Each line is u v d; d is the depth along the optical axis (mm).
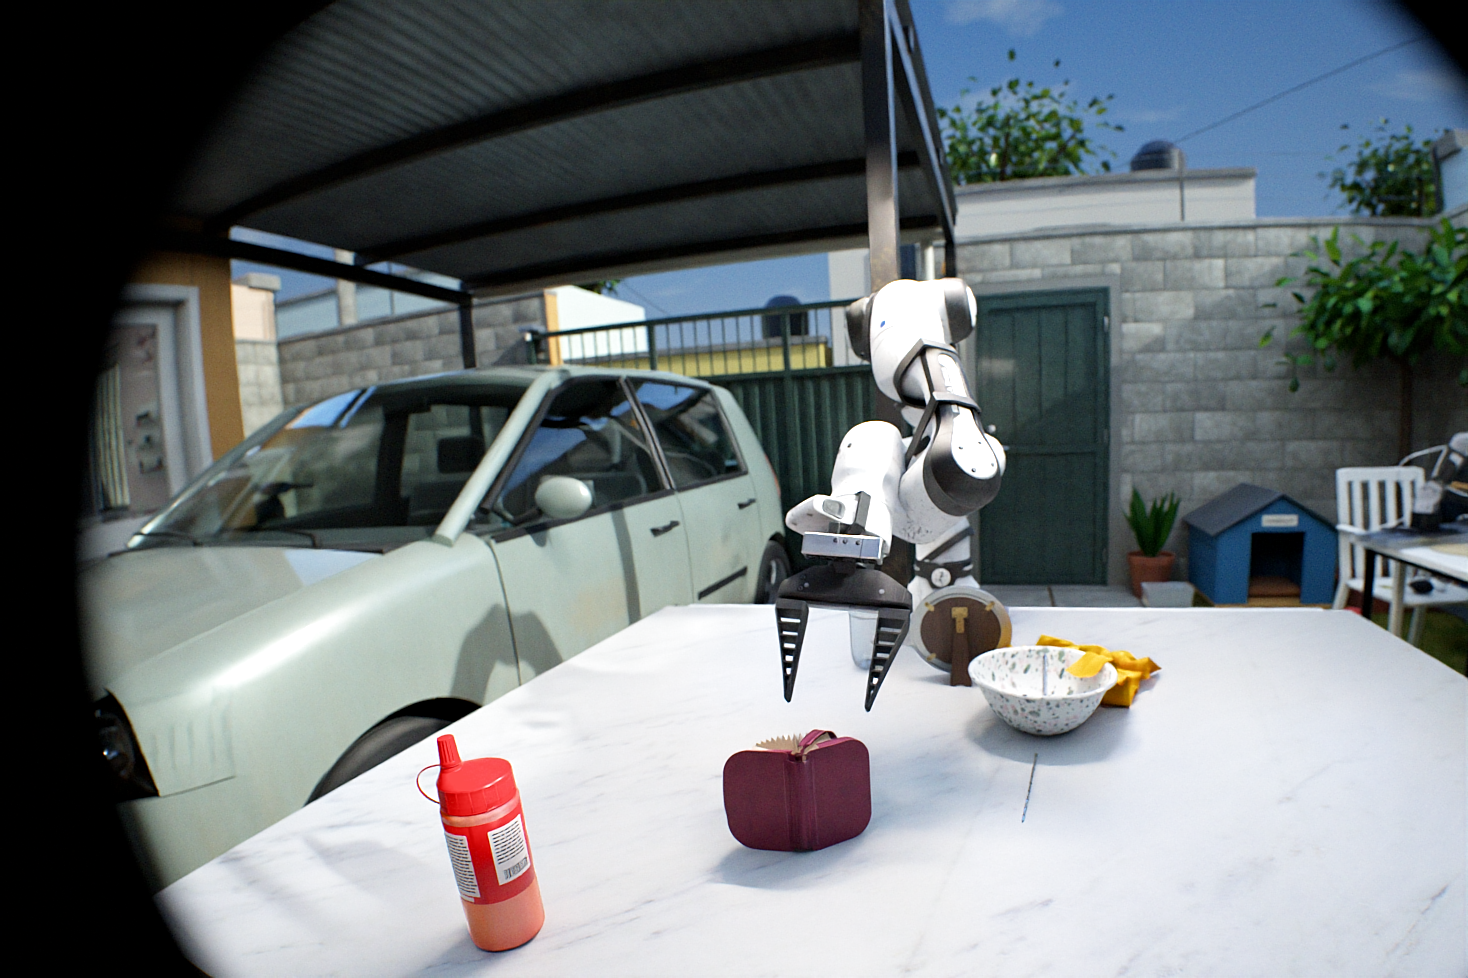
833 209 3812
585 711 1058
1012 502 4816
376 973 499
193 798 982
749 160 3083
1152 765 805
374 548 1476
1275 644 1200
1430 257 3158
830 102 2558
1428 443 4111
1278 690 995
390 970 504
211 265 2908
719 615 1603
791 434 4952
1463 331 3035
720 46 2105
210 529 3004
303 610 1207
